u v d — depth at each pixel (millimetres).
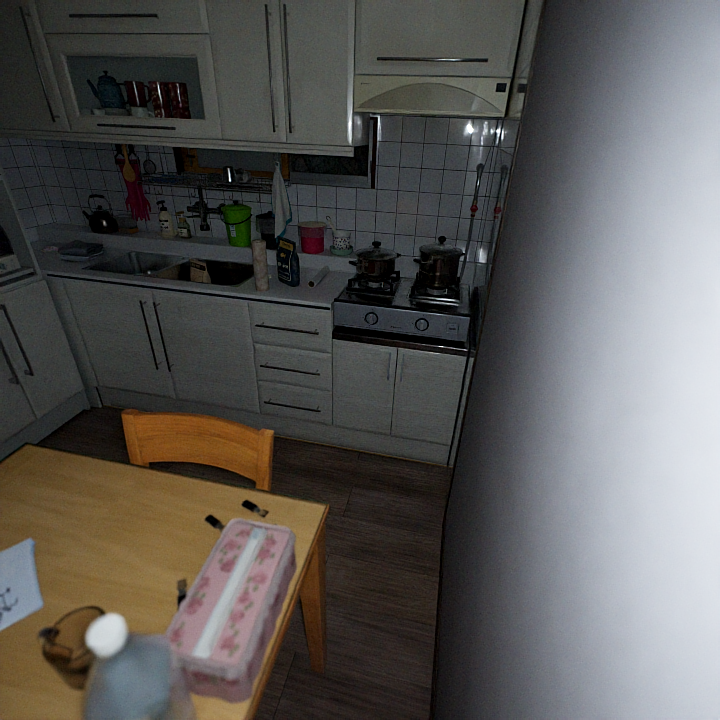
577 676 295
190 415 1084
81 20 1689
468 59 1449
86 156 2318
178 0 1583
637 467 254
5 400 1899
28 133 1977
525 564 466
